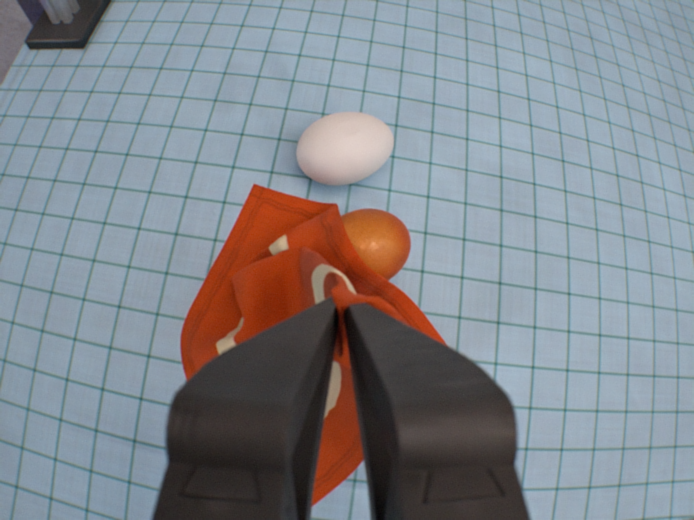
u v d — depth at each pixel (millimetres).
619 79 364
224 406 71
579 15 386
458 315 284
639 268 306
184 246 281
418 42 348
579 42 372
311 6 352
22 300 260
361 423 114
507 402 72
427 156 316
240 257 281
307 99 322
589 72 361
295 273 256
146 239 281
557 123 337
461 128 326
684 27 410
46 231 276
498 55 353
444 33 355
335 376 235
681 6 422
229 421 69
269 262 253
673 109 363
